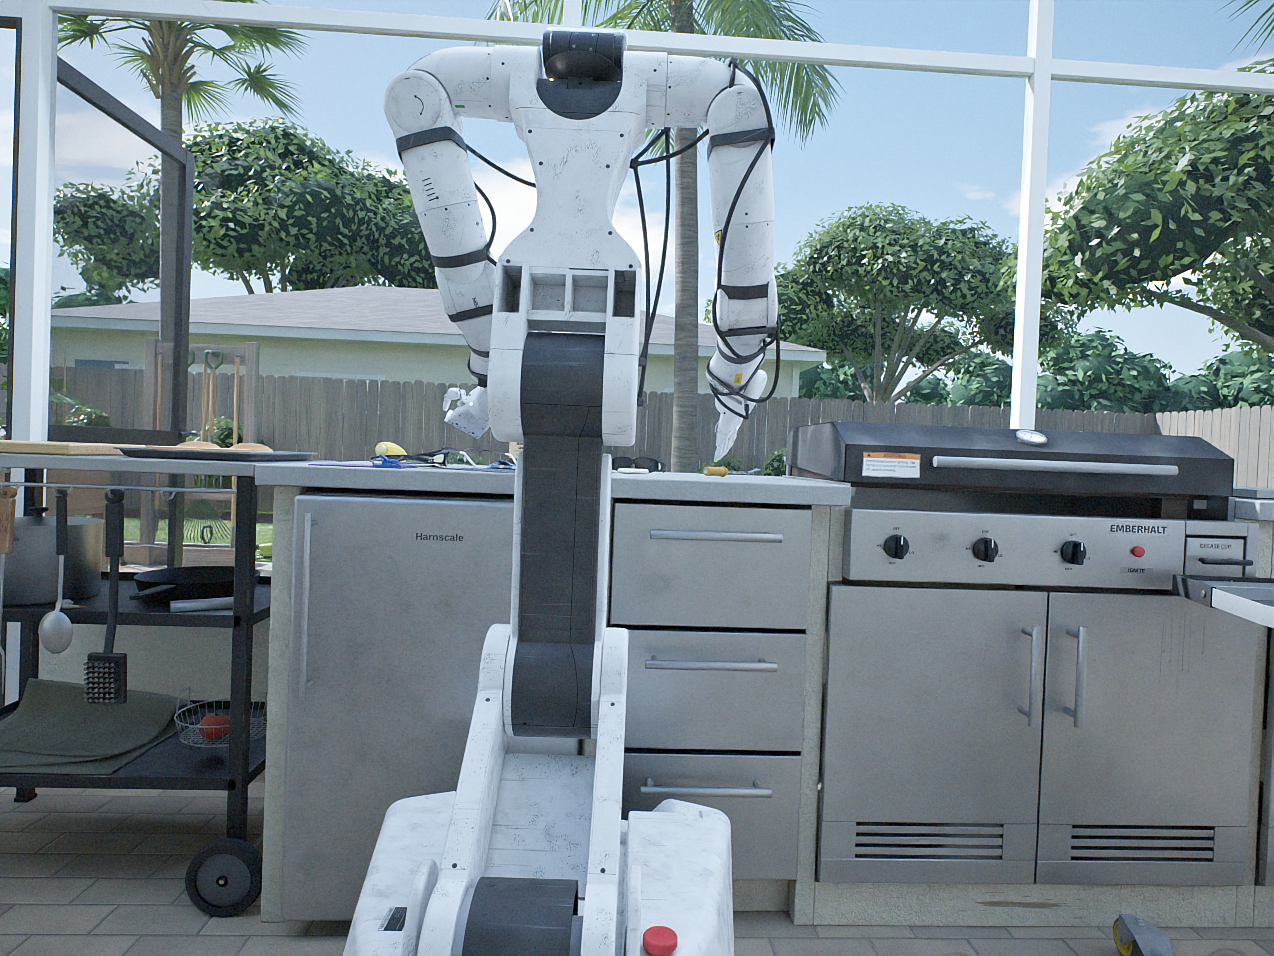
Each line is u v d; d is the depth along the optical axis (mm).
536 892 858
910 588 1596
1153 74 2388
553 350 1059
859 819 1599
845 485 1627
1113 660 1622
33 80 2185
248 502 1595
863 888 1624
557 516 1092
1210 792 1639
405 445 10367
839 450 1669
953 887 1635
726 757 1581
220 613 1702
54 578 1737
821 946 1552
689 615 1572
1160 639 1627
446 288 1208
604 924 825
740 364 1422
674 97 1131
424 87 1122
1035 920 1646
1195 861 1643
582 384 1045
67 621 1546
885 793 1601
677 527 1567
